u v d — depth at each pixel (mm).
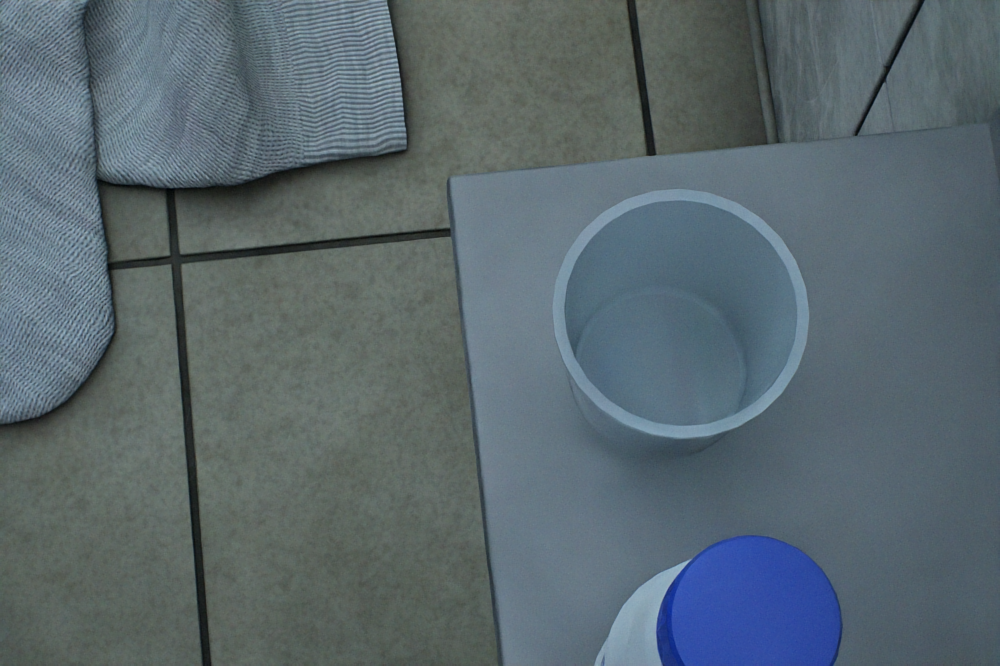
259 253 955
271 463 931
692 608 460
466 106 973
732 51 982
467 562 922
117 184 961
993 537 603
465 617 916
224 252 955
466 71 977
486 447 607
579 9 985
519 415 609
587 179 627
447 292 951
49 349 932
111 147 956
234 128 938
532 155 968
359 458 932
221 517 925
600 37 982
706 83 978
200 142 941
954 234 625
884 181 629
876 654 595
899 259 623
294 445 933
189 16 923
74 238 944
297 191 961
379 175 964
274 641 912
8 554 919
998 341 617
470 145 968
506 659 592
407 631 914
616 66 979
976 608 598
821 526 603
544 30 983
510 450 607
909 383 614
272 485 928
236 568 919
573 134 970
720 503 604
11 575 917
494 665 911
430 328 947
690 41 983
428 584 919
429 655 912
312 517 925
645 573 599
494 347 614
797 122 921
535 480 605
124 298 948
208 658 911
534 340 615
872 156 631
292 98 962
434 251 956
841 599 598
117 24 970
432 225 959
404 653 912
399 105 964
